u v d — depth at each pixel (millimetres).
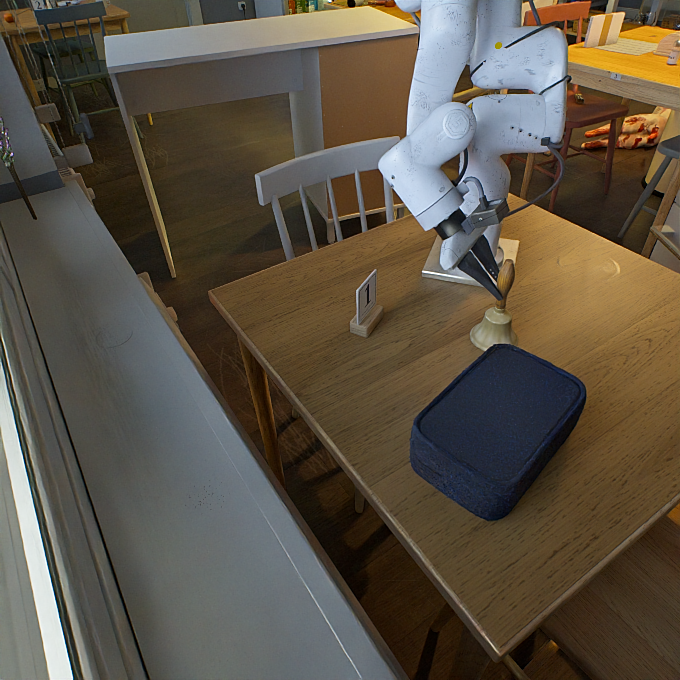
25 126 1105
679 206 1760
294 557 525
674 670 767
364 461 726
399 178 775
